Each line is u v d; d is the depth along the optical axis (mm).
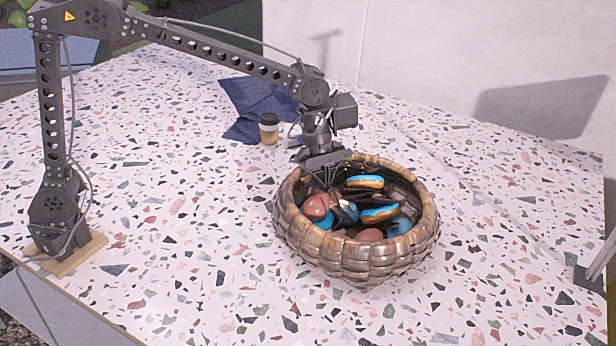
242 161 1266
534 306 893
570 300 909
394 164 1078
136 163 1234
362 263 846
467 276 952
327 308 868
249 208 1101
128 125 1400
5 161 1212
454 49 1566
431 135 1438
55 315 1570
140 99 1548
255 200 1127
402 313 866
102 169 1203
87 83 1634
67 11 637
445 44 1572
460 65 1586
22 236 984
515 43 1458
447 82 1643
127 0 709
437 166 1293
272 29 1893
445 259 990
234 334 811
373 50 1719
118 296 866
